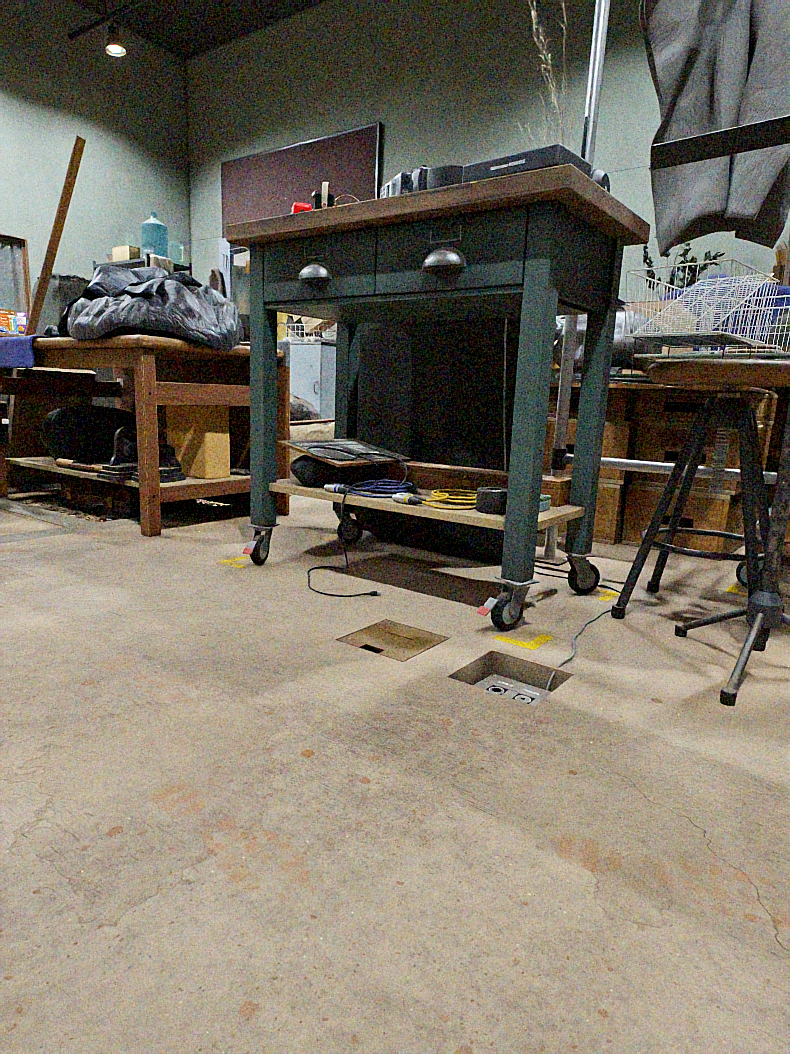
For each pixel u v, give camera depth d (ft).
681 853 2.302
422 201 4.211
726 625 4.704
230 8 24.123
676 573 6.093
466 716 3.202
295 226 4.871
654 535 4.659
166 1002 1.679
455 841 2.306
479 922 1.962
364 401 6.795
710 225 5.202
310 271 4.904
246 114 26.313
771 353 7.742
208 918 1.938
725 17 4.925
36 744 2.821
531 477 4.156
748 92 4.718
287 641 4.061
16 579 5.110
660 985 1.786
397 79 22.076
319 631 4.250
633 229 4.548
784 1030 1.683
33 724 2.982
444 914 1.985
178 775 2.630
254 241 5.259
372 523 6.971
